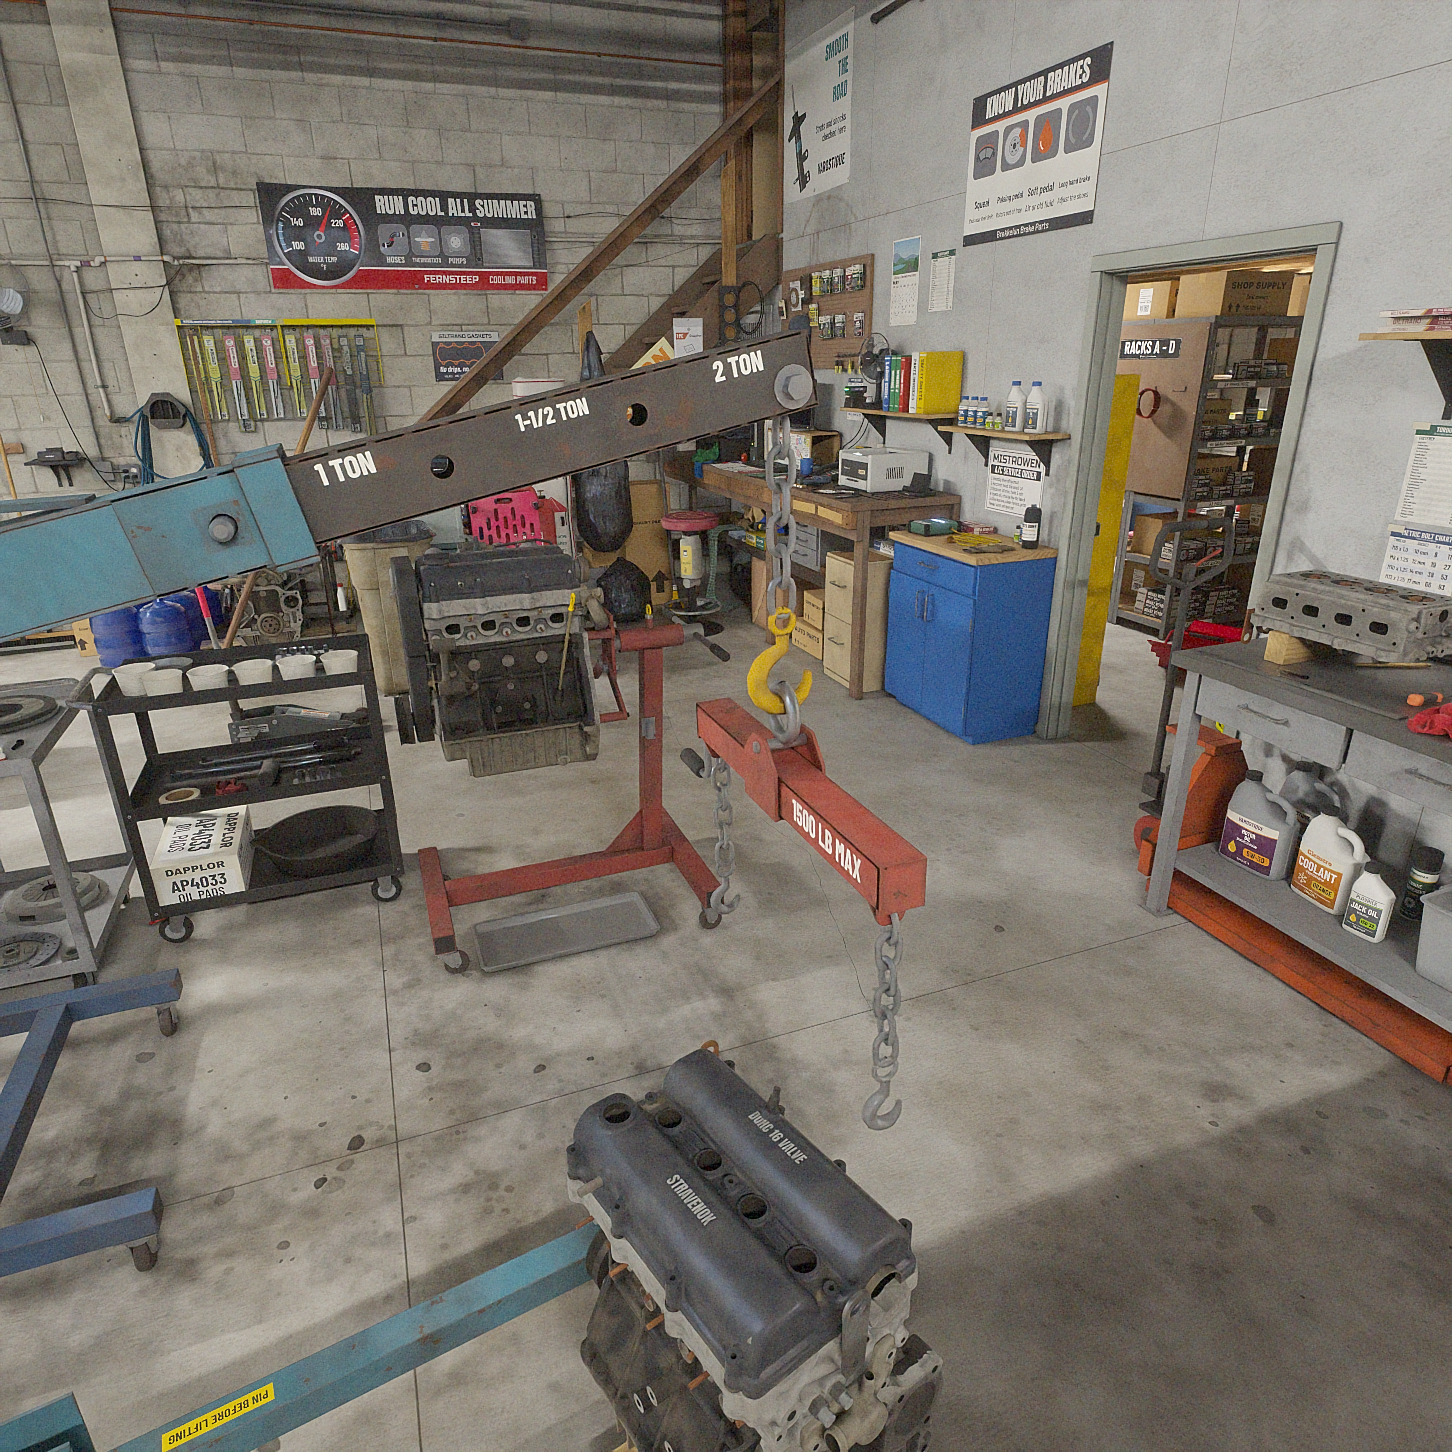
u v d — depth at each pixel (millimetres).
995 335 4467
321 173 6147
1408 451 2801
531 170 6574
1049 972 2839
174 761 3242
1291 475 3161
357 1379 1567
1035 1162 2175
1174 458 5750
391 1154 2227
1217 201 3271
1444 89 2577
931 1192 2101
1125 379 4388
